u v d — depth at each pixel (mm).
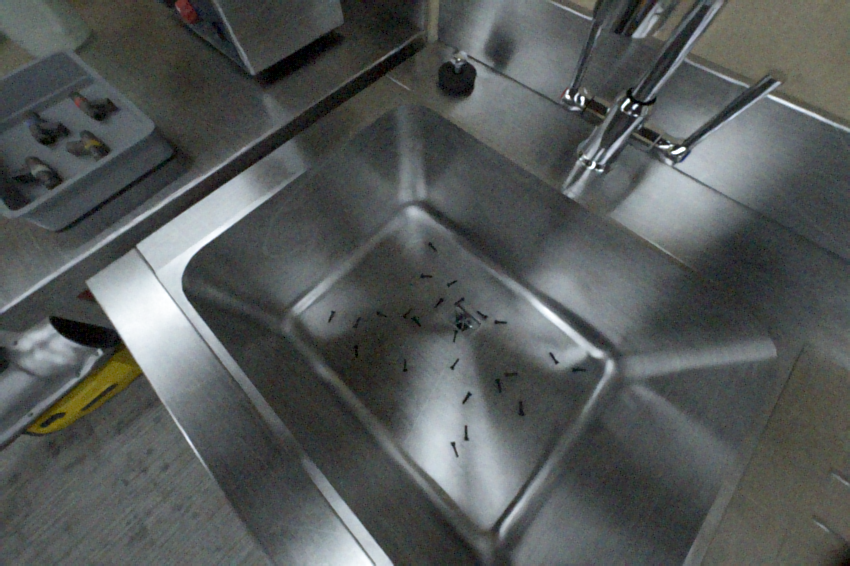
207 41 481
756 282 304
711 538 226
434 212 613
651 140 306
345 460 310
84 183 335
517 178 387
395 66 484
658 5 90
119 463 1038
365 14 501
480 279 577
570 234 389
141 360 287
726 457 252
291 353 481
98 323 409
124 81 447
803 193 297
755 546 224
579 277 436
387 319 551
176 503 990
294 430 270
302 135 396
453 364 515
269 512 238
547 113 403
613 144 328
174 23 502
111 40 487
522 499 437
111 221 349
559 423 478
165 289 315
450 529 409
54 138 398
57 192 318
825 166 274
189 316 303
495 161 394
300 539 231
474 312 554
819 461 248
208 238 338
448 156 457
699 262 314
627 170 363
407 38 473
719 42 276
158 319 302
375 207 551
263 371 323
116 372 1028
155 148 366
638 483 307
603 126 324
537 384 502
